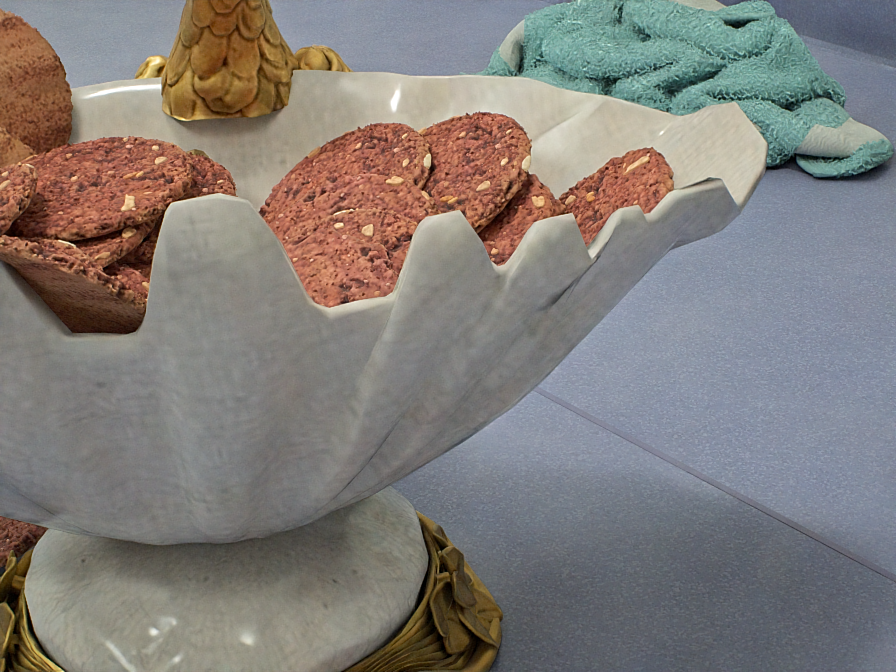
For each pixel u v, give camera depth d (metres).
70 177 0.750
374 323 0.612
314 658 0.702
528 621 0.803
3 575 0.771
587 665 0.773
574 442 0.941
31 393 0.618
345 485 0.668
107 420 0.637
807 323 1.052
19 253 0.579
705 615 0.802
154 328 0.603
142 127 0.801
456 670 0.750
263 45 0.782
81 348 0.608
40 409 0.623
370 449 0.653
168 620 0.708
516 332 0.633
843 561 0.835
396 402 0.636
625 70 1.309
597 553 0.849
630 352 1.028
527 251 0.603
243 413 0.627
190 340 0.603
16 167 0.723
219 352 0.607
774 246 1.150
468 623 0.769
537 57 1.399
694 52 1.284
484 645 0.774
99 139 0.779
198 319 0.598
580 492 0.897
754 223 1.183
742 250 1.146
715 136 0.719
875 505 0.877
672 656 0.777
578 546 0.855
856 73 1.438
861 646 0.778
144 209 0.714
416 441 0.658
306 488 0.672
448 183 0.731
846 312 1.063
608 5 1.371
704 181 0.631
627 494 0.894
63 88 0.788
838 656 0.772
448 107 0.792
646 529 0.865
